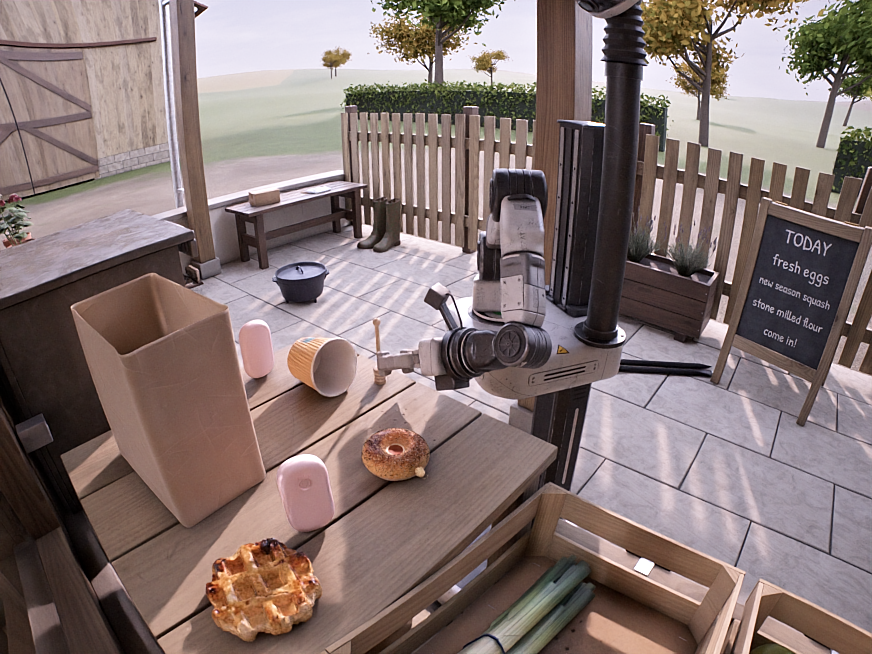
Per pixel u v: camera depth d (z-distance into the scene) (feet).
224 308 1.675
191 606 1.403
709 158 7.775
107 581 1.994
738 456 5.711
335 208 14.192
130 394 1.446
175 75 9.398
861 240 5.281
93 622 1.657
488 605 1.949
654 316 8.692
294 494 1.628
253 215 11.170
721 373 7.136
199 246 11.187
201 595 1.449
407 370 2.524
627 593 2.002
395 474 1.938
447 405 2.448
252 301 10.248
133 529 1.673
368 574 1.580
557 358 2.579
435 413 2.392
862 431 5.872
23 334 1.936
